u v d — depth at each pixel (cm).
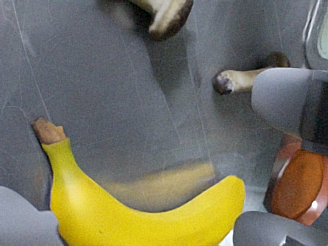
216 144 30.4
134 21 23.1
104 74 22.6
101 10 21.4
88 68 21.8
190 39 26.4
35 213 6.8
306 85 13.8
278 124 14.7
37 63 19.5
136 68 24.0
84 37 21.1
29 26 18.7
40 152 20.7
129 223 22.6
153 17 22.4
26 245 5.8
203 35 27.1
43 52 19.6
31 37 18.9
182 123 27.7
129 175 25.5
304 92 13.8
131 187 25.8
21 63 18.8
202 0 26.2
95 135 23.1
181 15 21.9
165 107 26.3
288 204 40.4
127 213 22.7
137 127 25.1
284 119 14.4
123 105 24.0
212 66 28.3
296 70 14.8
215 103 29.4
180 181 28.7
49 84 20.3
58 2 19.5
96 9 21.2
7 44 18.0
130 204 26.0
